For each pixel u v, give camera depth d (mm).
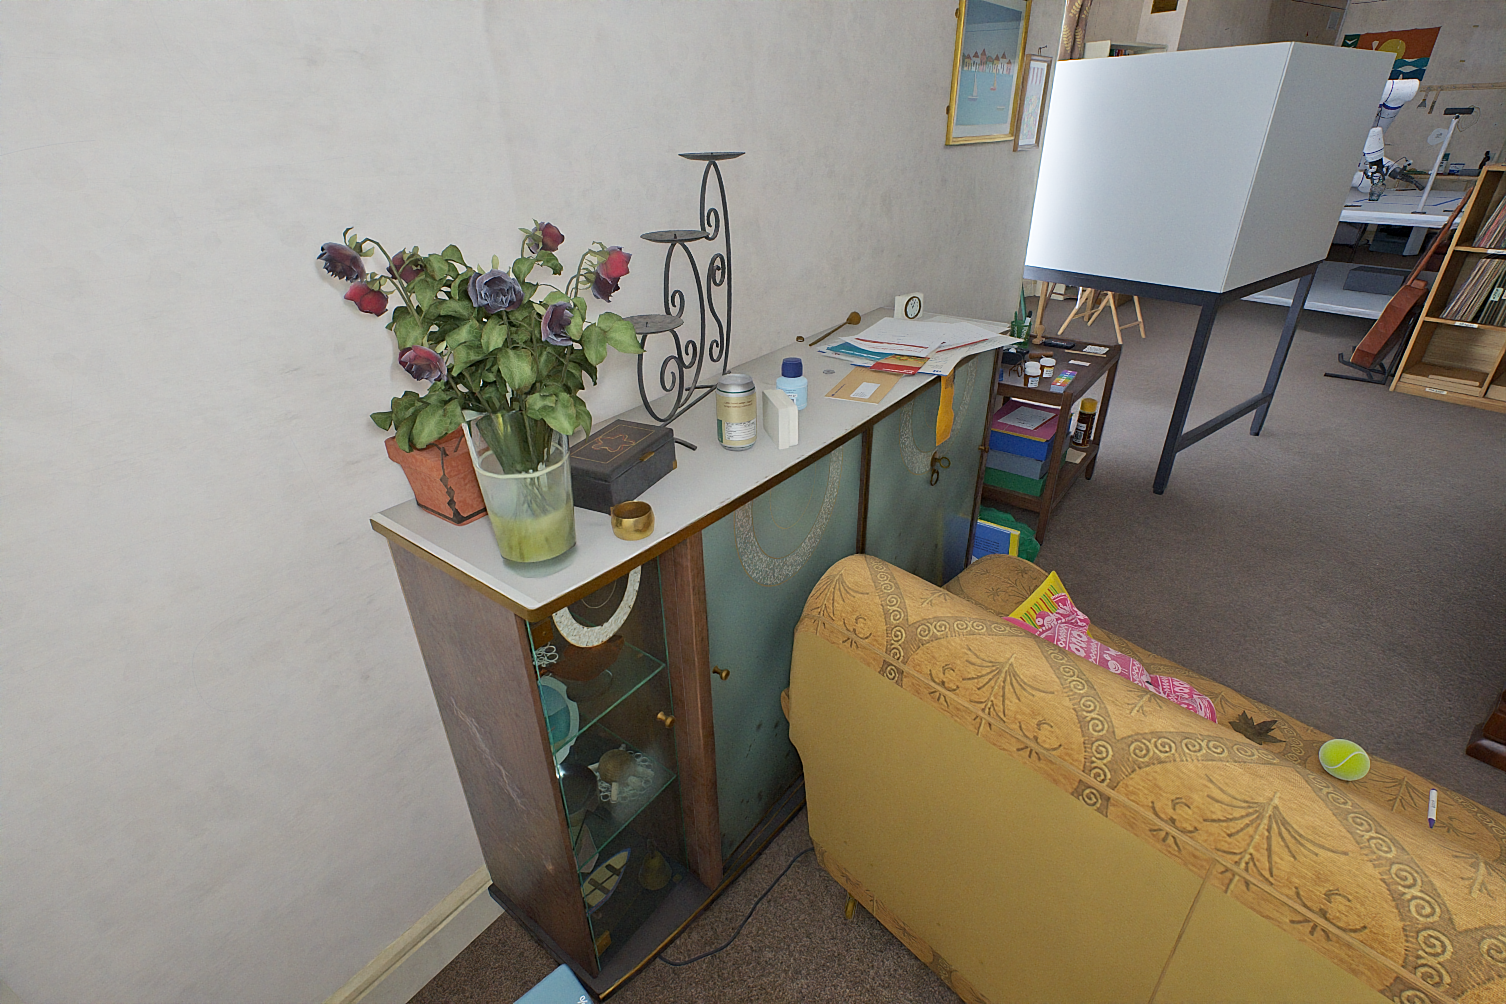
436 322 676
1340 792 684
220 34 736
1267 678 1978
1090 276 2890
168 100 718
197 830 933
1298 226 2749
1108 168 2707
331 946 1149
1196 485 3014
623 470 968
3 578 716
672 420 1232
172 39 708
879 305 2054
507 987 1309
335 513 965
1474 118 7381
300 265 851
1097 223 2800
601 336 702
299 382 885
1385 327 3953
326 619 995
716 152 1248
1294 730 1299
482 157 994
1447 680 1956
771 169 1502
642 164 1223
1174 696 1340
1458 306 3675
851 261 1863
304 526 937
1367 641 2107
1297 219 2717
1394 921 610
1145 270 2710
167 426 790
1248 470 3129
